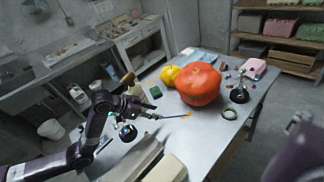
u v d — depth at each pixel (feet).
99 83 7.954
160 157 2.218
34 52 6.274
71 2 6.544
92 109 1.726
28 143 5.704
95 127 1.786
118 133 2.718
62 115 8.054
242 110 2.494
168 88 3.328
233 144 4.341
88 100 7.284
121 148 2.476
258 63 2.929
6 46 5.704
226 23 8.244
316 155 0.333
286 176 0.373
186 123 2.552
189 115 2.657
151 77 3.788
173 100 3.021
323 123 4.829
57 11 6.337
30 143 5.823
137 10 8.747
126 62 7.367
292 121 0.663
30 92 5.350
